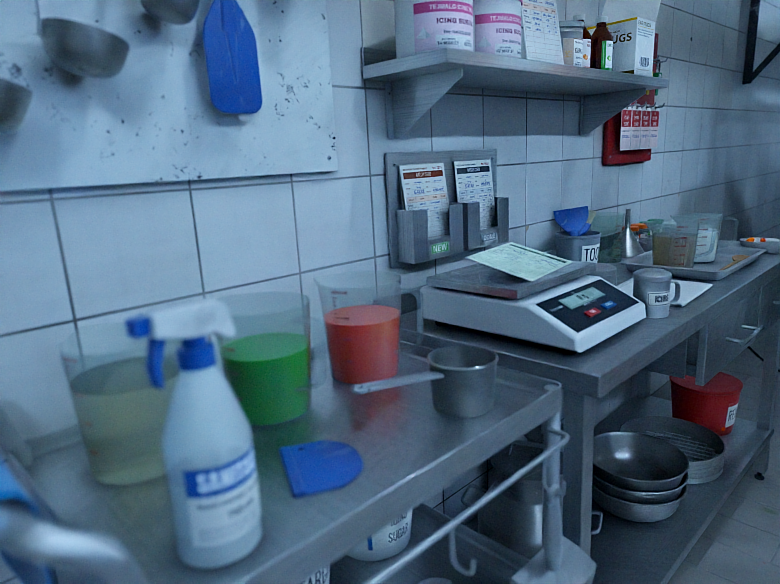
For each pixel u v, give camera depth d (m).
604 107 1.723
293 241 1.080
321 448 0.743
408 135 1.259
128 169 0.840
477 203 1.366
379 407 0.862
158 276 0.907
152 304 0.908
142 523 0.611
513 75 1.204
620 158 1.967
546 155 1.670
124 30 0.813
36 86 0.748
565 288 1.102
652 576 1.357
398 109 1.194
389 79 1.163
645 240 1.968
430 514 1.130
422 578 0.976
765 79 3.102
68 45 0.683
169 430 0.518
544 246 1.729
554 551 0.769
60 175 0.780
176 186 0.909
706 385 1.984
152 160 0.862
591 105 1.749
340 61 1.103
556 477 0.877
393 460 0.709
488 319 1.070
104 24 0.794
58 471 0.728
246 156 0.971
